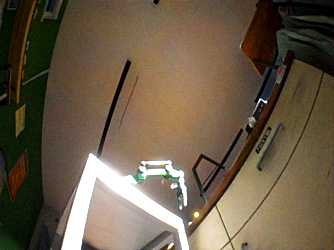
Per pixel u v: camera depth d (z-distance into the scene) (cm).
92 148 216.3
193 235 59.0
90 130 204.6
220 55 196.7
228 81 214.5
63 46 150.6
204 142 249.7
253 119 49.3
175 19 168.9
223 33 184.3
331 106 19.8
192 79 204.3
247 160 47.6
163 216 50.6
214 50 192.6
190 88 209.0
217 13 171.8
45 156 203.3
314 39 27.3
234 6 169.2
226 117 238.9
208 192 304.1
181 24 172.6
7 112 79.9
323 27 22.4
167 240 55.2
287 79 38.0
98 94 187.7
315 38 26.9
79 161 220.5
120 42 168.3
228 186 52.3
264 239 30.7
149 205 48.4
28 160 149.2
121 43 169.1
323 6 28.4
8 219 85.4
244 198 43.4
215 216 52.4
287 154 33.0
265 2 70.8
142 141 227.6
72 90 176.6
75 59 162.2
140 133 221.9
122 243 57.7
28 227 153.3
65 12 133.2
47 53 134.7
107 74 180.4
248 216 39.2
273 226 29.7
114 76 183.4
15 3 36.7
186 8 164.9
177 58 189.6
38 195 205.1
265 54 86.8
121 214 49.3
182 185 94.5
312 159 24.2
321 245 13.1
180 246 47.2
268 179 37.1
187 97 213.4
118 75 184.0
